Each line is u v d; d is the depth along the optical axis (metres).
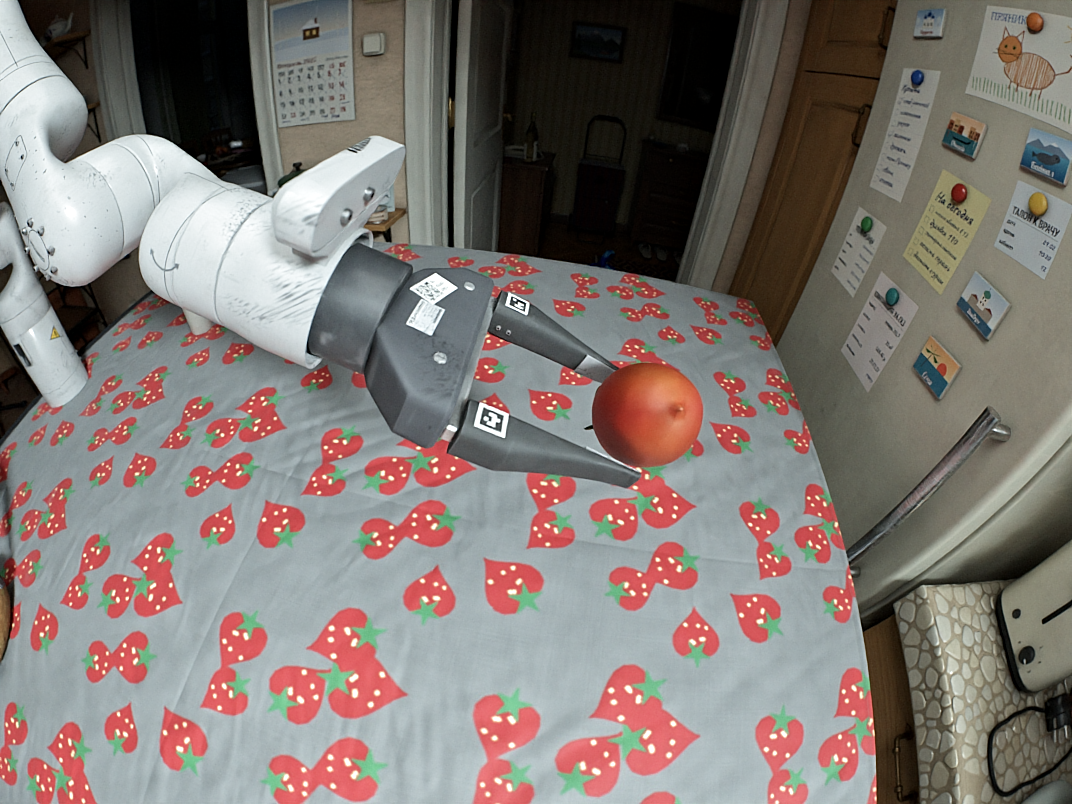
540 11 2.165
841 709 0.260
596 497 0.416
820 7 0.582
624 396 0.201
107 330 0.568
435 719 0.261
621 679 0.293
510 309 0.238
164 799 0.163
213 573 0.313
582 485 0.425
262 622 0.292
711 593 0.348
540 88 2.608
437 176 1.230
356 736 0.243
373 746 0.240
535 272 0.741
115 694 0.208
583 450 0.201
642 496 0.421
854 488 0.534
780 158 0.929
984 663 0.269
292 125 1.068
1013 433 0.257
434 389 0.169
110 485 0.352
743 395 0.548
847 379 0.590
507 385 0.521
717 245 1.203
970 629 0.304
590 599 0.341
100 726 0.183
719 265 1.250
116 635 0.245
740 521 0.404
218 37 2.935
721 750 0.248
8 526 0.273
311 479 0.401
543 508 0.403
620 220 3.296
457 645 0.305
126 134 1.061
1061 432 0.200
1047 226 0.192
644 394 0.195
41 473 0.338
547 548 0.373
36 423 0.391
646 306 0.690
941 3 0.219
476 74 1.193
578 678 0.292
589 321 0.639
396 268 0.182
